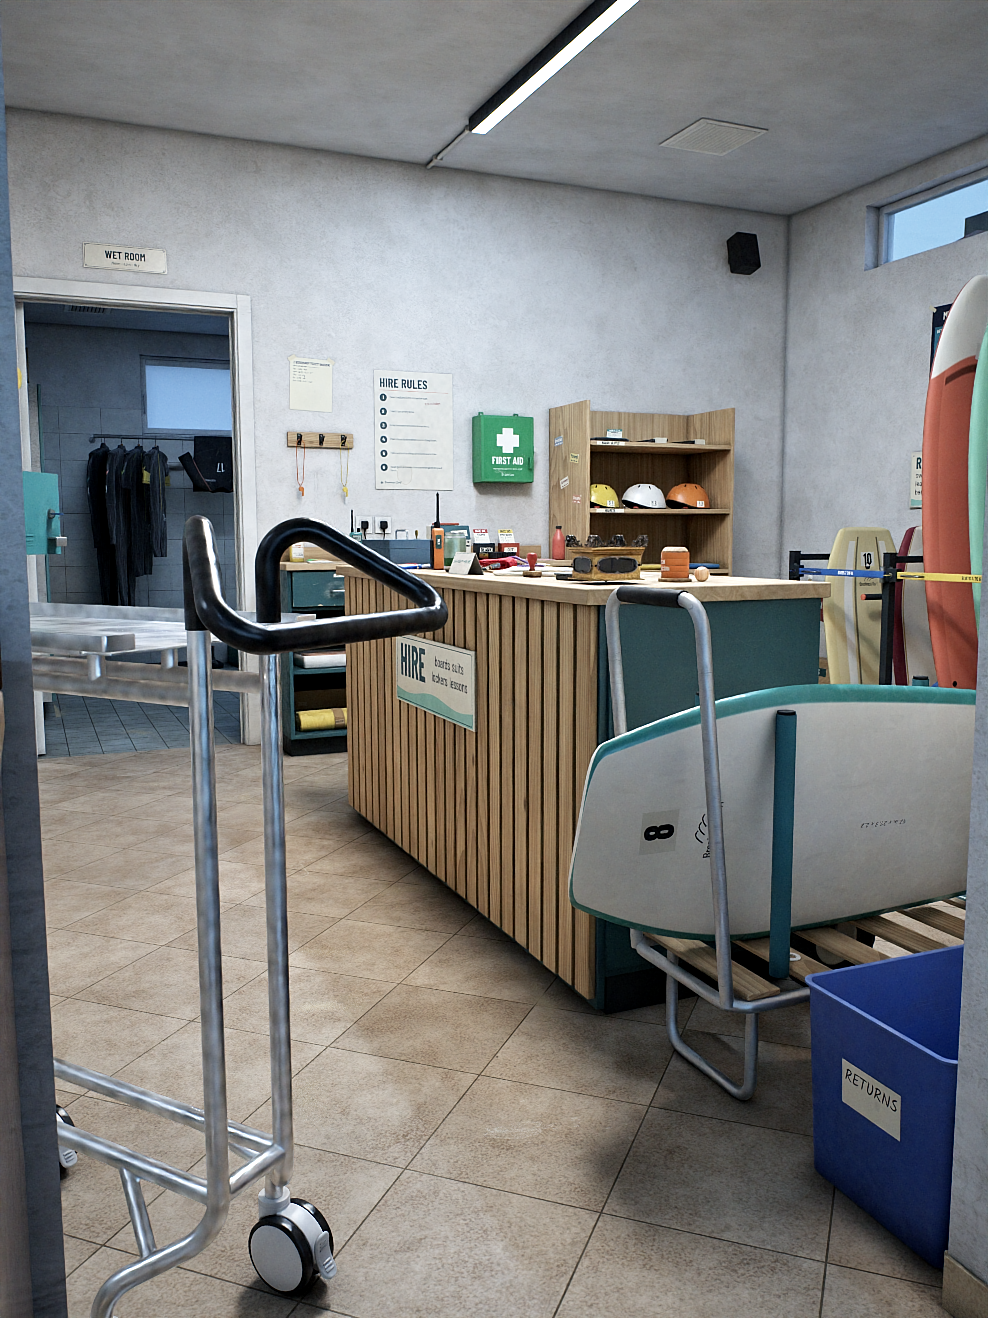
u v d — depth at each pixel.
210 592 1.002
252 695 5.299
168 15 3.820
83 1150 1.348
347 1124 1.891
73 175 4.759
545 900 2.466
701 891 1.989
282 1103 1.329
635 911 1.960
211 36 3.985
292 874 3.291
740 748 1.896
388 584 1.288
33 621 1.533
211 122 4.819
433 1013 2.331
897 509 5.614
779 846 1.901
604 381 5.911
